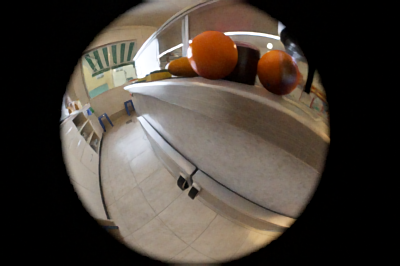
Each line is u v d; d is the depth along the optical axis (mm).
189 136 203
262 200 122
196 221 409
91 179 307
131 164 812
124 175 670
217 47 56
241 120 51
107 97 1393
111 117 1709
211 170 218
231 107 52
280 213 78
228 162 150
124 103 1750
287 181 64
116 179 596
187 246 208
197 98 69
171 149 331
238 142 112
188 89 70
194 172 274
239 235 243
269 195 101
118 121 1731
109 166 702
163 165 864
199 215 454
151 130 435
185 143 241
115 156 859
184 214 460
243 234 239
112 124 1503
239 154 121
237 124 55
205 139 165
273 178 85
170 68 150
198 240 260
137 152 979
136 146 1067
